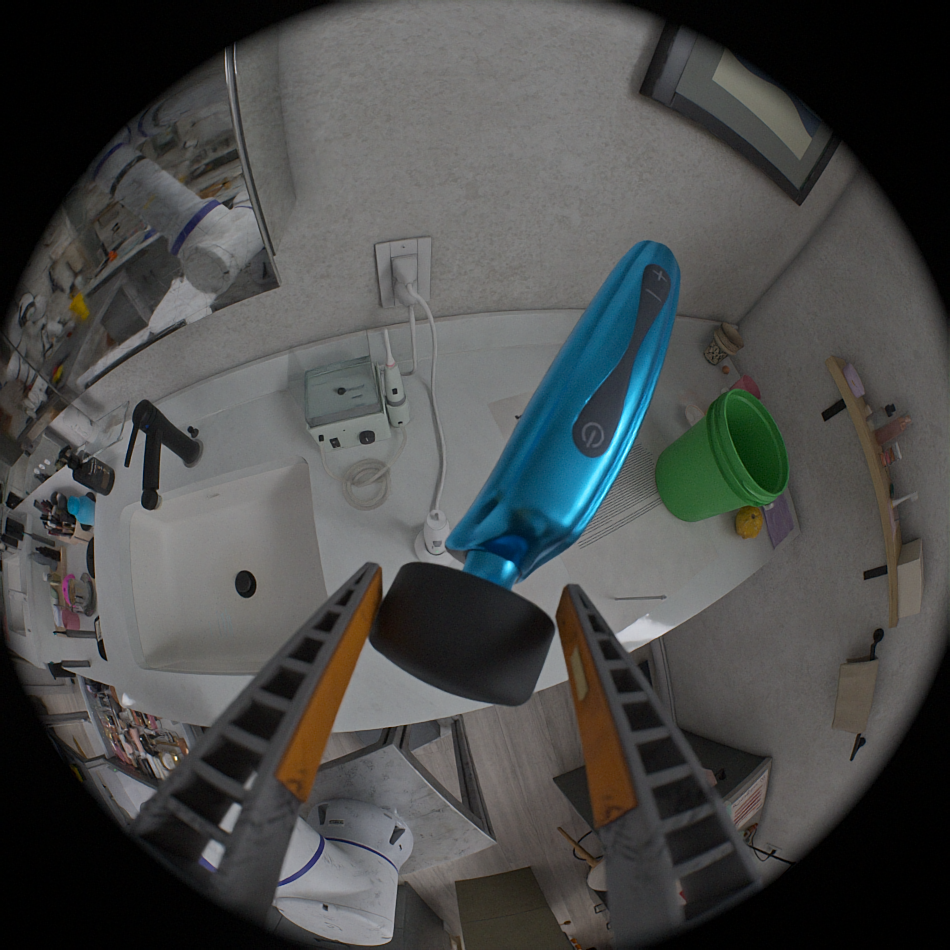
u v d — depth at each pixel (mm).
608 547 488
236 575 561
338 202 250
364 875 169
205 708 314
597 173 265
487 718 1141
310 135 154
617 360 100
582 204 317
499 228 346
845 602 381
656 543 500
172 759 369
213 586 539
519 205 313
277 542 594
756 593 720
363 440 451
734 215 299
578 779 974
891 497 234
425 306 375
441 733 979
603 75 116
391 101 145
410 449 503
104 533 362
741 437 449
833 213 172
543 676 416
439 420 515
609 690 58
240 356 409
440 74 122
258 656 498
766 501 345
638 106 151
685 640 1072
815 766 259
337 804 326
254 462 465
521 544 106
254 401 499
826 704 344
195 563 544
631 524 505
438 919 508
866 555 331
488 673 78
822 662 415
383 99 140
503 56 103
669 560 492
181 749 395
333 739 1019
